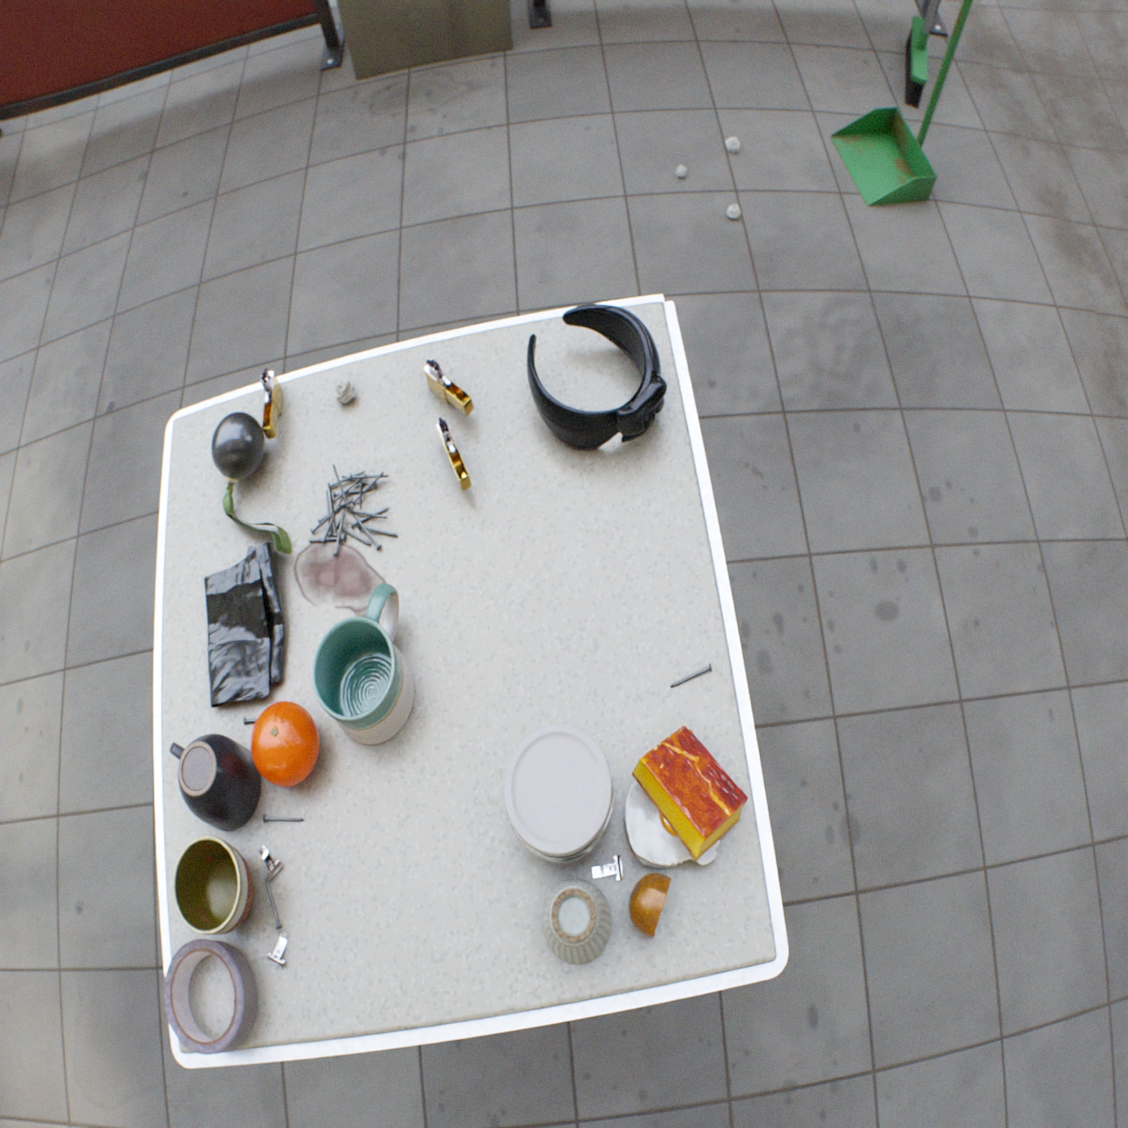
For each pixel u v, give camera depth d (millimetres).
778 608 1698
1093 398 1807
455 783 893
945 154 1968
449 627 927
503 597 932
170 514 964
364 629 866
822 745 1643
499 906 868
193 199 1977
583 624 925
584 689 911
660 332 998
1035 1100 1494
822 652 1679
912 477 1756
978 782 1623
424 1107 1520
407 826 885
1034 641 1680
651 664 915
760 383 1802
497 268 1876
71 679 1696
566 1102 1520
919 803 1617
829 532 1730
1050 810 1609
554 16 2088
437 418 979
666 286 1858
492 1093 1525
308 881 875
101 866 1612
